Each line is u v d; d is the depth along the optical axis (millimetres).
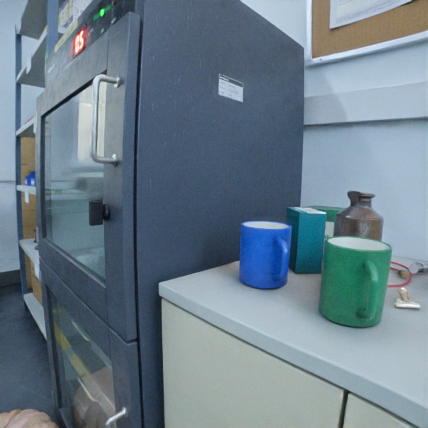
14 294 2001
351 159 699
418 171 588
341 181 723
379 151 647
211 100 503
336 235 398
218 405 358
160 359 478
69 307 644
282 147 682
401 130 607
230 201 567
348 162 706
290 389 276
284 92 669
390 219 640
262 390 303
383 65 620
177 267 487
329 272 318
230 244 580
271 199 669
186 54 451
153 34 403
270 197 665
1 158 2057
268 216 667
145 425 467
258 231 409
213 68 498
